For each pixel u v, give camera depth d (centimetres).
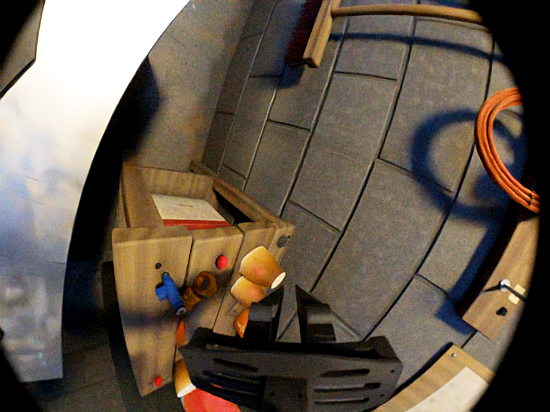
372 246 35.4
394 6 21.0
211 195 72.8
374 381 6.7
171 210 49.2
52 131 14.3
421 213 27.9
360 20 33.1
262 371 8.1
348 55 37.2
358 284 37.2
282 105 53.7
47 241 17.8
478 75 16.4
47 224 17.3
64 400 32.6
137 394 34.1
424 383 21.4
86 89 15.5
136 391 34.7
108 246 70.6
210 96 77.6
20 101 9.7
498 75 13.2
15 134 10.5
